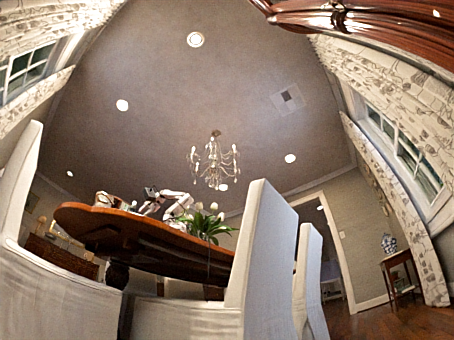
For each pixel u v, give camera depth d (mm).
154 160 2782
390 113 721
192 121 2281
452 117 282
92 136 2432
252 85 1935
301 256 933
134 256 649
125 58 1667
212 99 2066
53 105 1931
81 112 2119
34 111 1462
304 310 680
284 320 517
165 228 583
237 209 3800
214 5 1329
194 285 1568
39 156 2754
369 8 205
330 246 6044
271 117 2224
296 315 680
